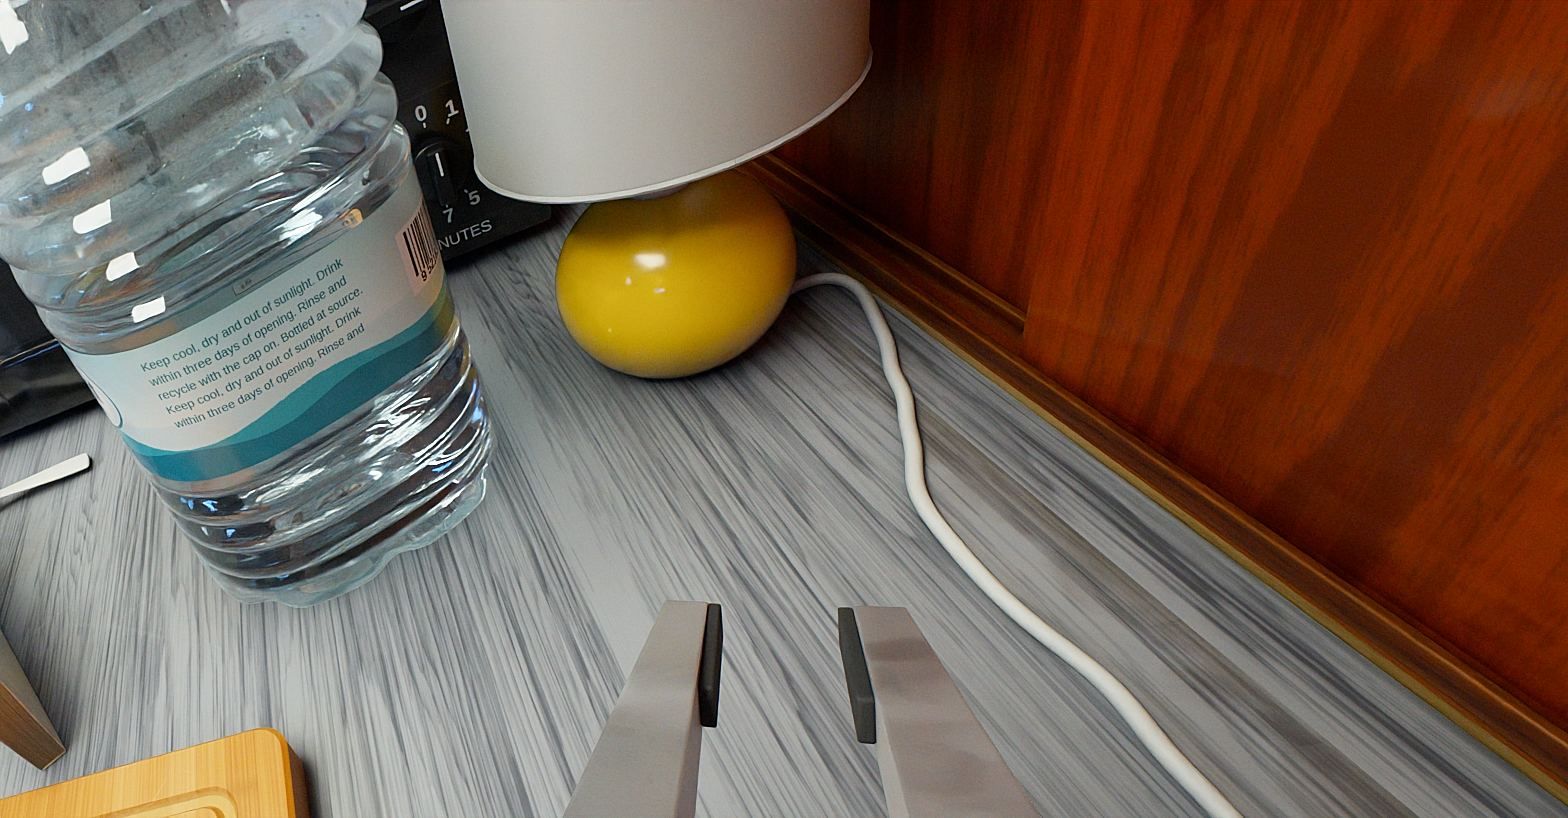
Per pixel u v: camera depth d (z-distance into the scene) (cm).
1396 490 19.7
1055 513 27.0
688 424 36.3
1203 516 24.5
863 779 24.1
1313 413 20.9
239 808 29.9
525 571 34.5
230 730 35.3
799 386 35.1
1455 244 17.1
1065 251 26.7
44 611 46.7
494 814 28.0
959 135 31.6
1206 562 24.3
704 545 31.8
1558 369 16.2
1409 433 19.0
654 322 34.5
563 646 31.3
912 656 11.6
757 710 26.7
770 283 33.4
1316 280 19.8
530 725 29.7
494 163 32.6
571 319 37.9
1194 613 23.5
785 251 33.5
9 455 62.2
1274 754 20.7
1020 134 28.8
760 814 24.6
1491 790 18.7
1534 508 17.3
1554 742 17.9
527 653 31.8
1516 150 15.7
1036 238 29.7
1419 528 19.5
